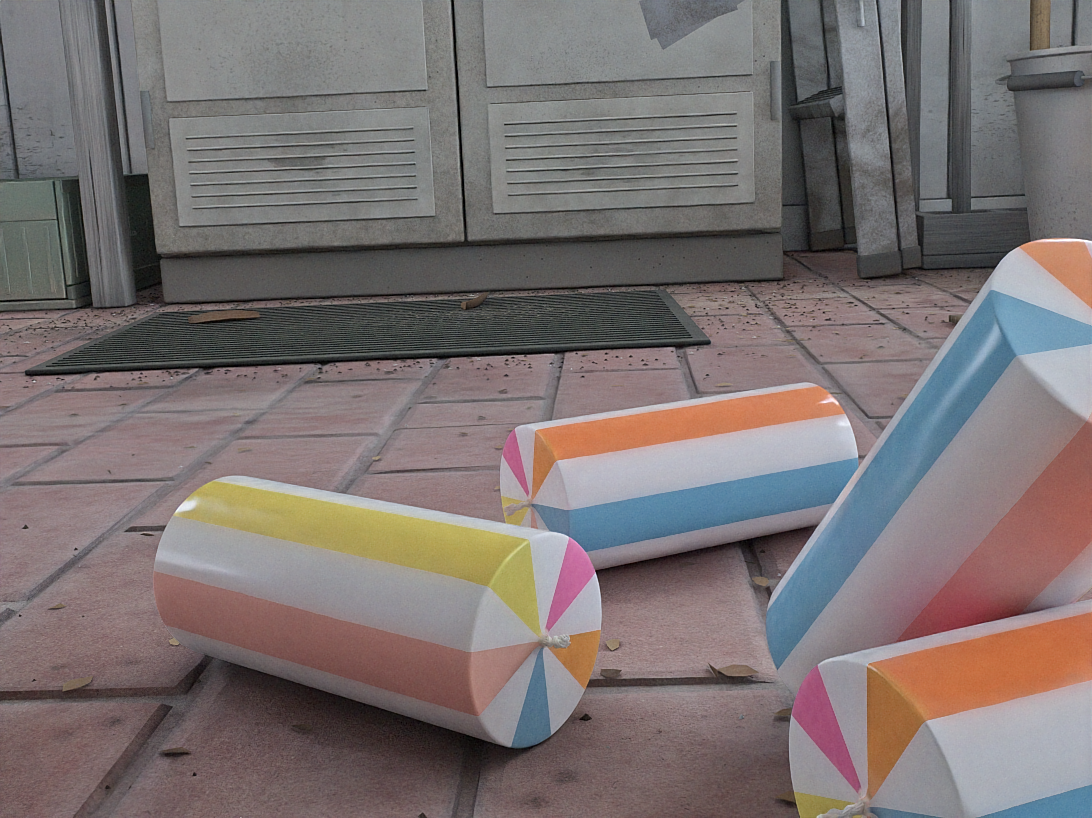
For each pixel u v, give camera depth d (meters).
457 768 0.407
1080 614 0.323
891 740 0.293
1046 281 0.322
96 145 1.680
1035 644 0.307
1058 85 1.428
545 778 0.399
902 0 1.807
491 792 0.392
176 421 0.963
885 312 1.363
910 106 1.807
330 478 0.774
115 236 1.702
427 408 0.970
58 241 1.709
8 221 1.709
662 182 1.654
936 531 0.338
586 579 0.432
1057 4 2.015
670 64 1.626
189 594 0.466
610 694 0.457
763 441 0.588
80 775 0.413
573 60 1.630
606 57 1.627
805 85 2.015
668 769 0.401
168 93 1.659
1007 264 0.322
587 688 0.467
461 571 0.401
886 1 1.600
